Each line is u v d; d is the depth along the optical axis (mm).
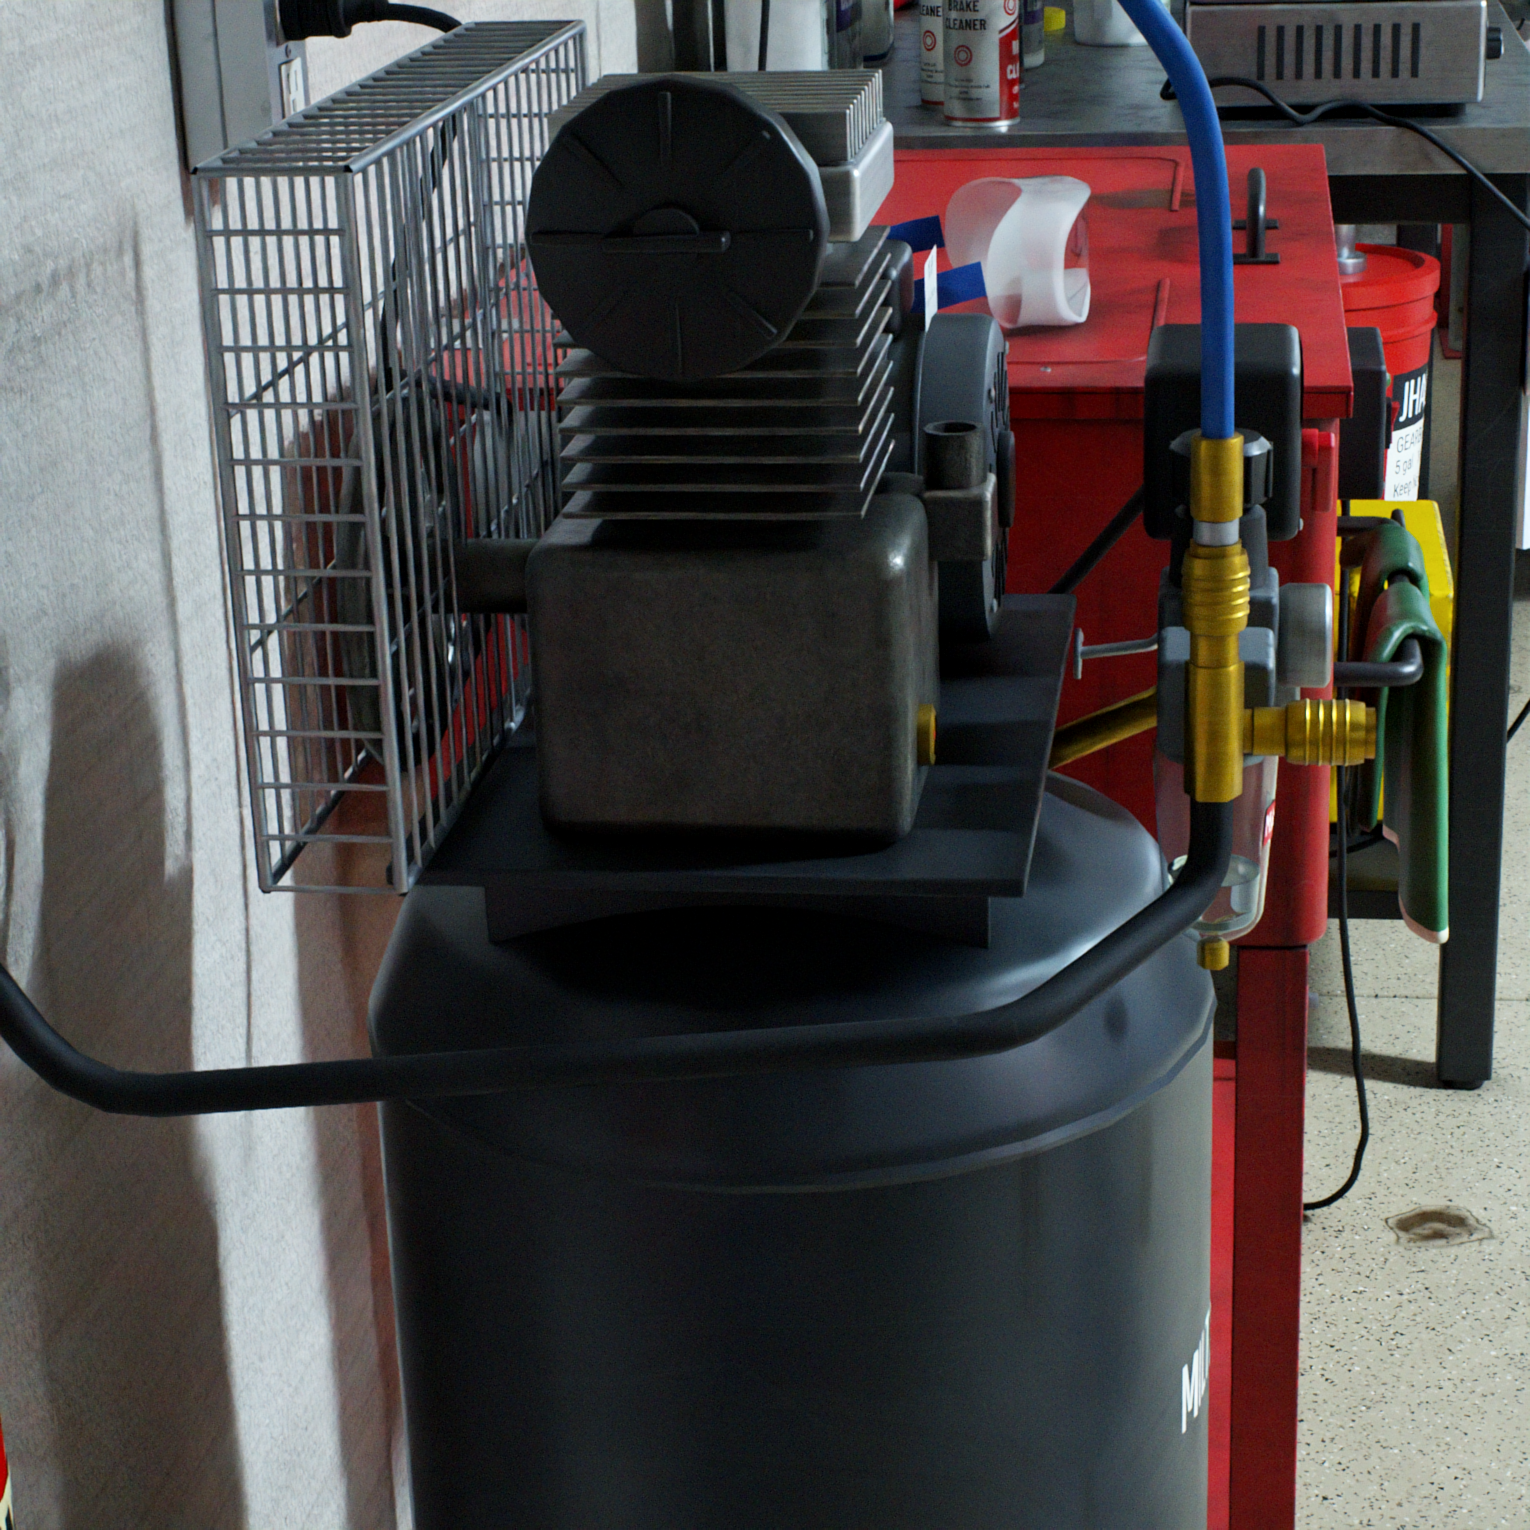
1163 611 1334
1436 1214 2771
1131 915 1360
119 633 1533
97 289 1497
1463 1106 2969
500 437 1466
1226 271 1138
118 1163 1543
